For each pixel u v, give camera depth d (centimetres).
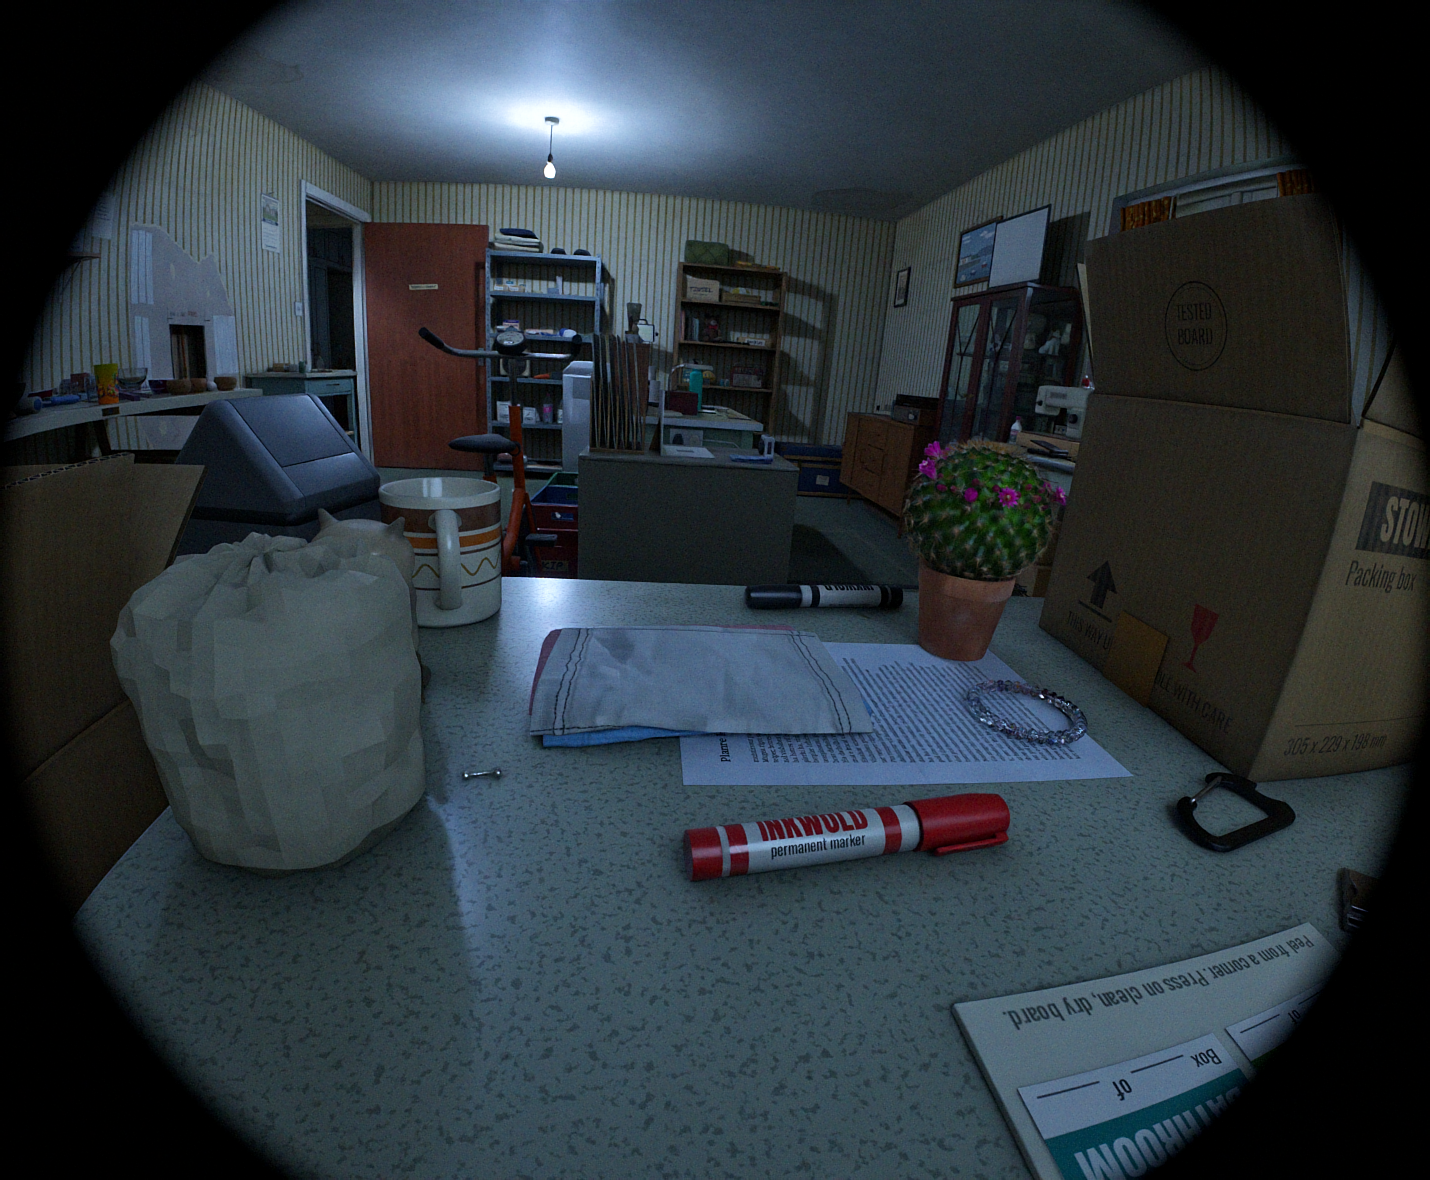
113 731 30.6
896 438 412.8
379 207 488.2
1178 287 34.3
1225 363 32.3
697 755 31.0
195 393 218.5
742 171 434.2
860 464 484.8
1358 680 29.2
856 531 431.6
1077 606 47.0
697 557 174.2
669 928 21.0
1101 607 44.1
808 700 33.8
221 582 19.0
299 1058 15.0
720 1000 18.5
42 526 22.9
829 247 534.0
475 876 22.4
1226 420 33.1
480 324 513.3
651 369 419.6
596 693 32.4
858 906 22.5
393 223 480.3
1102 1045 16.7
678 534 171.5
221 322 316.0
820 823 24.0
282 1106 13.5
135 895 18.9
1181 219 32.4
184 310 284.1
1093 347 44.1
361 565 22.5
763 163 413.1
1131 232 36.9
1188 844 26.1
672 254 524.6
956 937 21.2
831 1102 15.6
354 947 18.8
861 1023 17.9
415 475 515.9
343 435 149.7
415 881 21.8
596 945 20.1
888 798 28.8
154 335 264.5
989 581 42.6
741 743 32.3
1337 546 26.5
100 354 230.1
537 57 271.4
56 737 26.1
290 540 22.0
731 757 31.0
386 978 17.9
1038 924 21.8
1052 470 232.6
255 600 18.5
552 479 388.7
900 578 331.6
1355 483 25.5
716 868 22.6
